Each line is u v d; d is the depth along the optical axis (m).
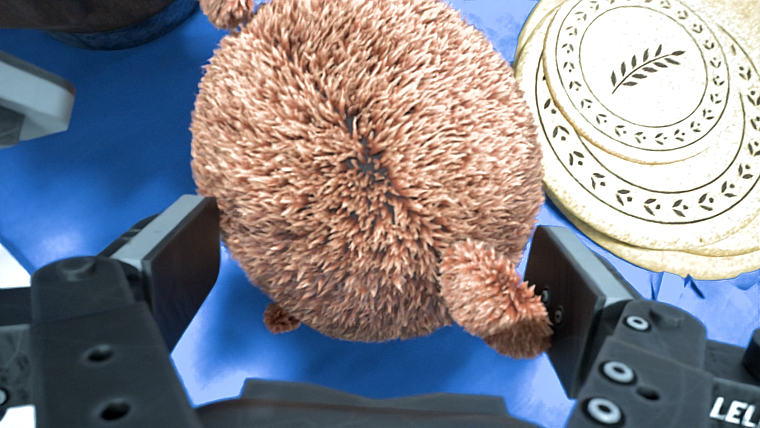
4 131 0.074
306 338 0.239
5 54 0.071
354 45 0.100
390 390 0.237
